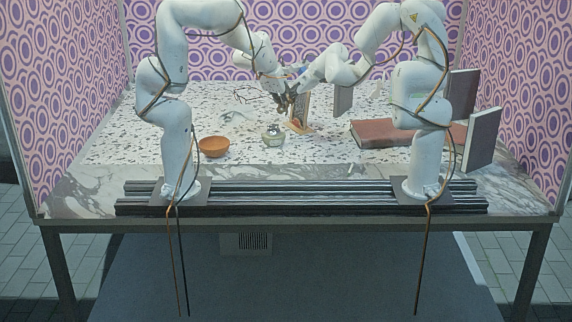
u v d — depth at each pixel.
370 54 1.737
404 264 2.399
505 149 2.080
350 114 2.365
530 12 1.894
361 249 2.492
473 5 2.471
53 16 1.829
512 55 2.046
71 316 1.878
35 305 2.489
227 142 2.037
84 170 1.927
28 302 2.505
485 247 2.879
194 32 2.613
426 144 1.608
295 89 1.998
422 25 1.511
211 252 2.469
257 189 1.770
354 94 2.570
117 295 2.220
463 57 2.613
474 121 1.814
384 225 1.708
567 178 1.622
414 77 1.536
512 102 2.047
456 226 1.714
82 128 2.084
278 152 2.052
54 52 1.836
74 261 2.765
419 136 1.629
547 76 1.772
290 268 2.373
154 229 1.704
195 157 2.014
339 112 2.324
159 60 1.499
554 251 2.850
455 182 1.795
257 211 1.678
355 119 2.319
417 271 2.358
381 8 1.640
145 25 2.593
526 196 1.786
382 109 2.414
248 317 2.116
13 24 1.561
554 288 2.601
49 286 2.601
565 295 2.559
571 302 2.518
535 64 1.857
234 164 1.970
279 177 1.889
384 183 1.778
